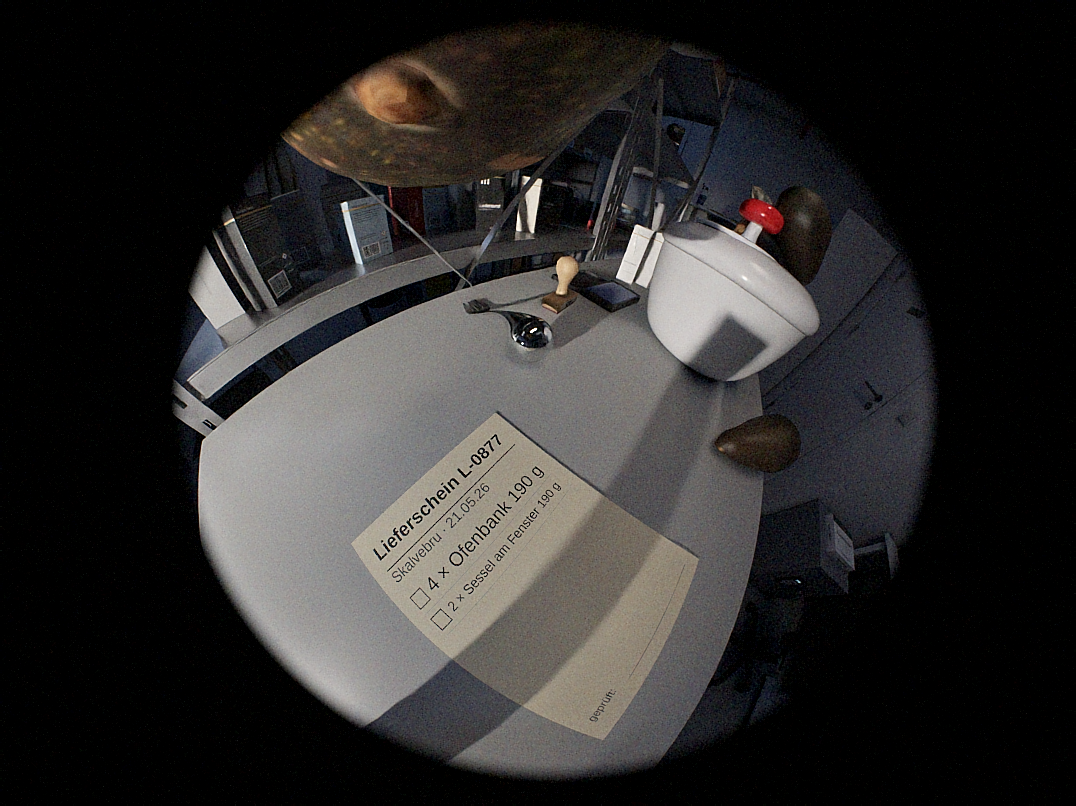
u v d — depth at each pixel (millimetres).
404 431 144
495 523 121
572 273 252
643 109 215
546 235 383
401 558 93
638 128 256
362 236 171
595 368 229
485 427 161
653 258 400
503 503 130
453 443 148
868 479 386
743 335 171
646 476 162
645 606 99
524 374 204
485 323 243
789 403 1234
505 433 162
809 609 305
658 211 791
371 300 1038
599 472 157
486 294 288
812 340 1114
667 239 197
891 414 337
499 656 71
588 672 70
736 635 560
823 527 507
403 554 94
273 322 111
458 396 174
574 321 282
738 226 165
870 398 487
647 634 87
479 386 185
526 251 353
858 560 430
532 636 82
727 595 103
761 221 110
